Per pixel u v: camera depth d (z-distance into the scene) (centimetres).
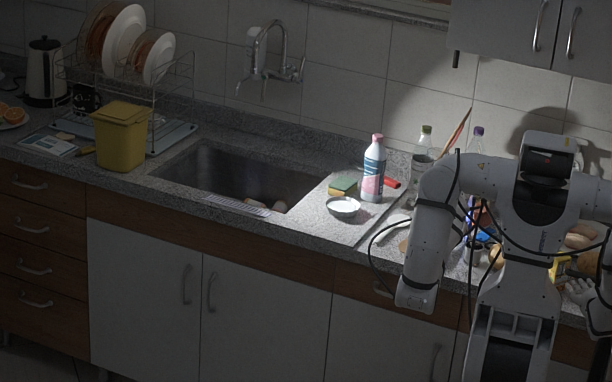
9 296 382.2
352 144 359.4
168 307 349.7
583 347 288.6
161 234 338.8
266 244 322.1
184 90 383.4
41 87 380.5
